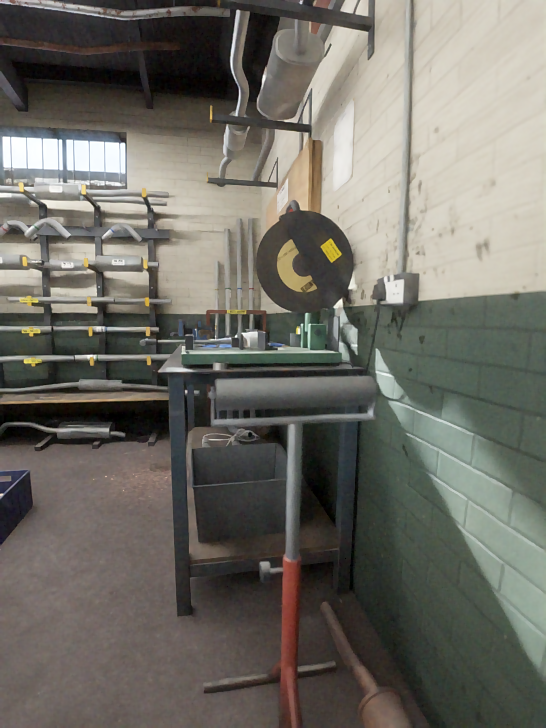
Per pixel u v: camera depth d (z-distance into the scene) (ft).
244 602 4.369
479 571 2.422
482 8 2.249
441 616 2.815
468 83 2.426
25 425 9.723
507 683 2.150
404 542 3.367
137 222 10.339
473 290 2.471
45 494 7.004
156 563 5.066
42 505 6.578
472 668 2.457
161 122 10.099
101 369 10.499
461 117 2.514
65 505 6.607
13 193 8.833
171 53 8.906
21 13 7.560
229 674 3.421
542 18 1.837
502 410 2.240
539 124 1.913
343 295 4.377
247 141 10.599
